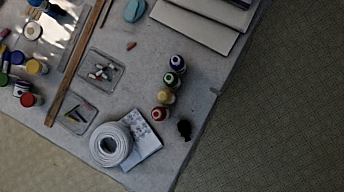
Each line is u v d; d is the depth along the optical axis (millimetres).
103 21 952
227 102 1588
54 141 960
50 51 982
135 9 902
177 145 895
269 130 1544
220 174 1570
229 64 885
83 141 944
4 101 998
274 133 1539
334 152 1487
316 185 1490
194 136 888
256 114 1560
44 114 971
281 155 1526
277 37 1567
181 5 885
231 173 1561
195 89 897
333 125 1495
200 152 1594
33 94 915
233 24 857
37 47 990
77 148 945
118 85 937
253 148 1551
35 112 977
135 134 904
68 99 961
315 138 1505
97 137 869
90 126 944
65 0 985
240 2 838
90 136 942
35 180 1737
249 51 1586
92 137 874
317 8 1543
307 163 1504
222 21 863
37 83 983
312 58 1532
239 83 1584
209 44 882
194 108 894
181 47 912
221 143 1579
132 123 907
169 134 901
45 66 948
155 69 920
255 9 850
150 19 933
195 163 1595
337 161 1482
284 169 1520
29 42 996
